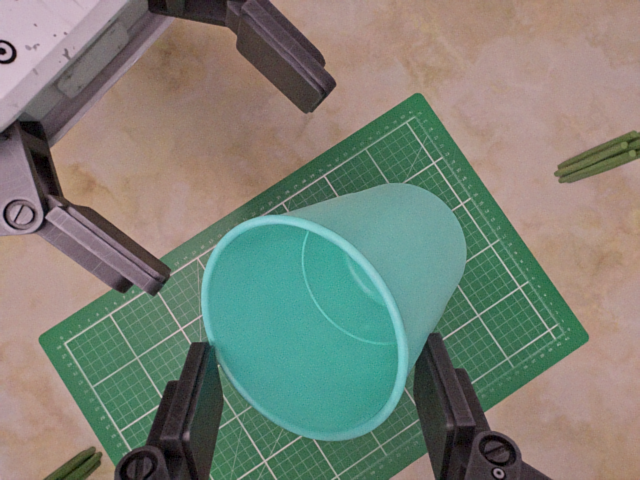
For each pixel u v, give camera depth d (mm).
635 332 450
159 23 177
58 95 157
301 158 458
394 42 467
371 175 454
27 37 124
